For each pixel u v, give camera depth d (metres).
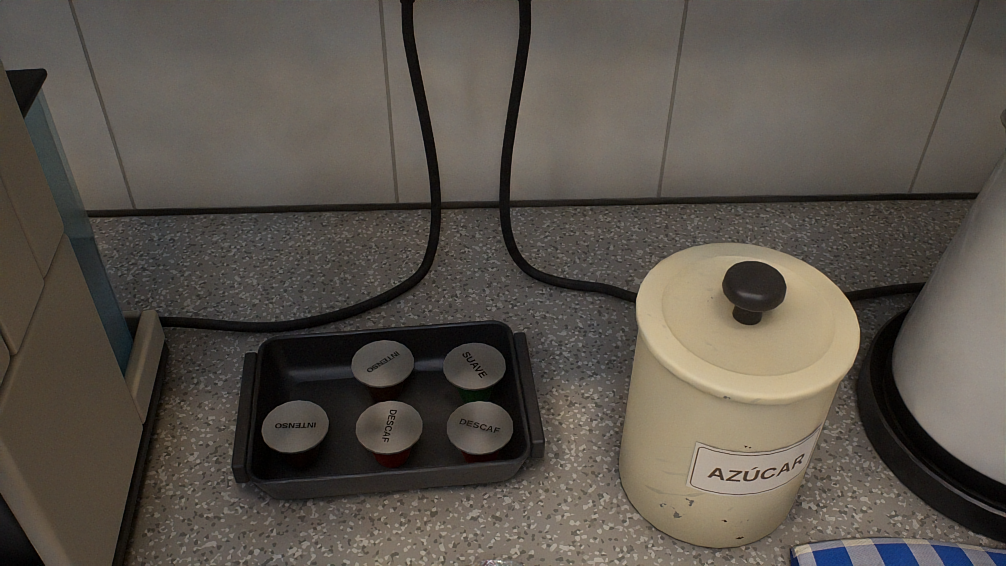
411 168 0.687
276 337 0.564
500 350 0.578
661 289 0.453
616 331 0.611
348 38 0.614
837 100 0.661
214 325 0.601
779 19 0.617
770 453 0.434
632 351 0.598
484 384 0.535
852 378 0.581
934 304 0.496
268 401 0.544
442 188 0.700
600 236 0.684
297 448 0.500
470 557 0.487
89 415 0.439
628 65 0.637
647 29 0.619
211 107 0.645
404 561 0.485
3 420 0.350
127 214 0.717
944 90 0.659
